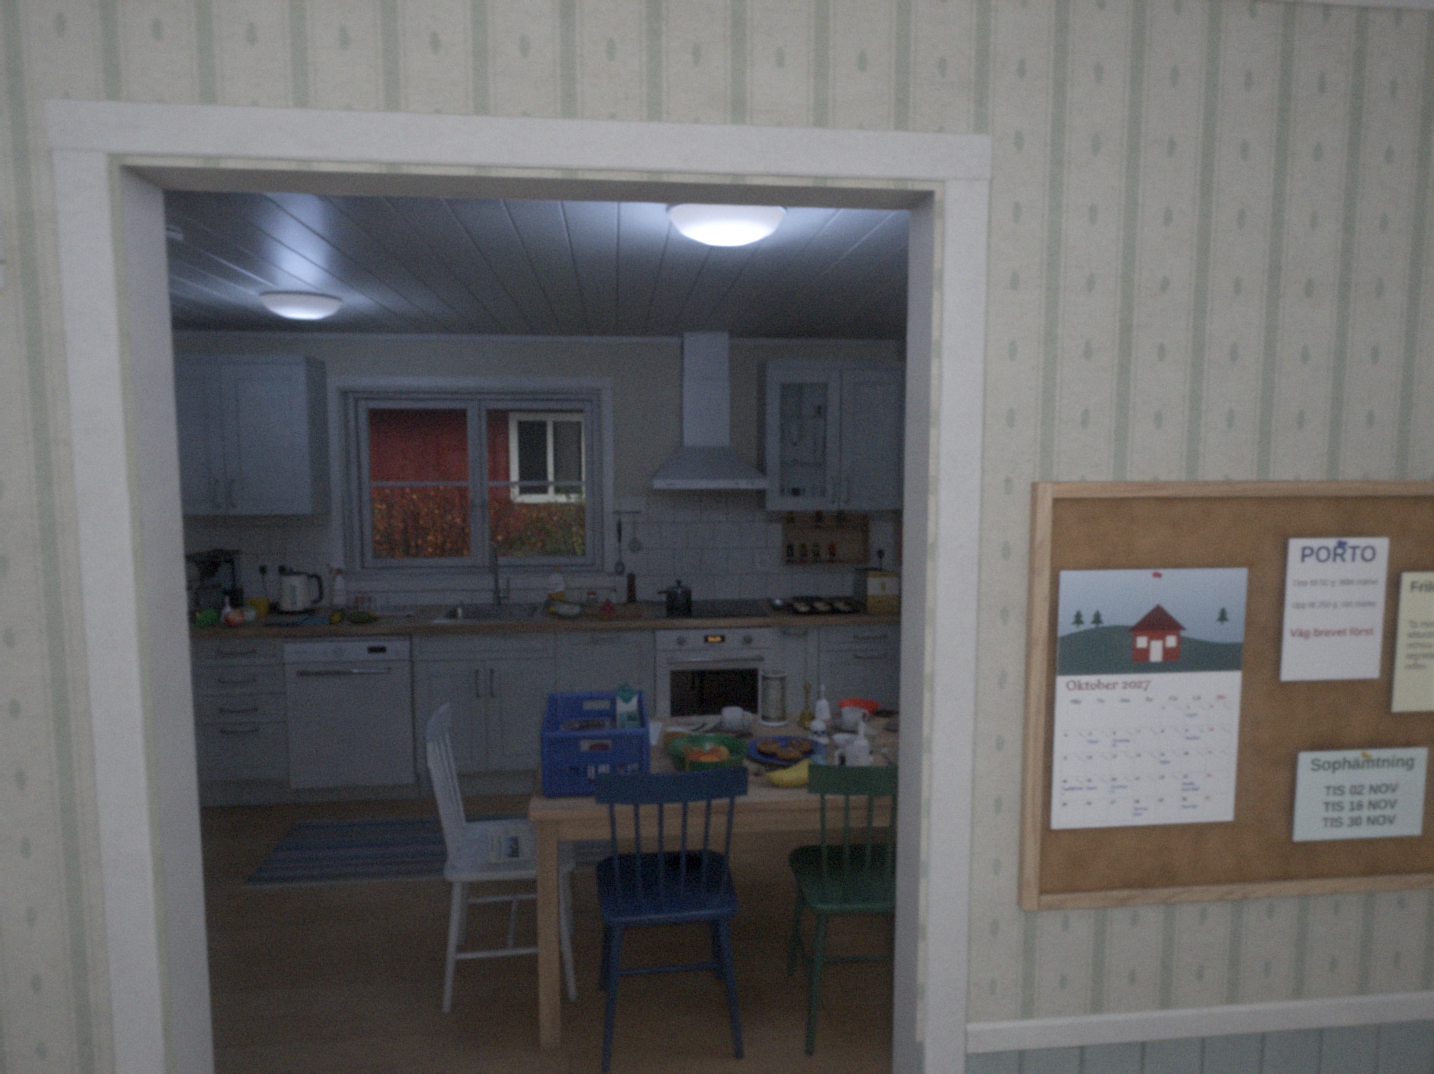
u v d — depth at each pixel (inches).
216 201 89.40
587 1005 112.10
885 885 102.07
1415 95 48.05
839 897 103.42
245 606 191.90
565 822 102.17
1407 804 50.80
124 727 43.66
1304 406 49.08
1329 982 52.73
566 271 124.41
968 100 45.53
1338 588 49.05
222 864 150.39
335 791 176.90
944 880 49.04
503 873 109.85
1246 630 49.15
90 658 43.18
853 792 98.11
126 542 42.85
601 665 178.30
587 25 43.23
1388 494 48.95
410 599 195.46
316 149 42.06
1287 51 47.06
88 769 44.06
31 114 41.03
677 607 190.38
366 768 173.83
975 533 47.33
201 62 41.58
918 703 49.27
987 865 49.68
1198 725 48.94
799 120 44.73
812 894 104.12
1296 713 49.96
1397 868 51.60
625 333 190.24
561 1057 102.49
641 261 117.90
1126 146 46.63
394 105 42.65
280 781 175.96
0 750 43.54
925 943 49.73
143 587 43.52
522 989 115.41
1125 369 47.78
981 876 49.70
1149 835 49.72
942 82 45.30
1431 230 48.89
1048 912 50.35
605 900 102.76
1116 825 48.99
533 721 177.92
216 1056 102.69
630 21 43.42
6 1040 44.89
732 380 198.55
